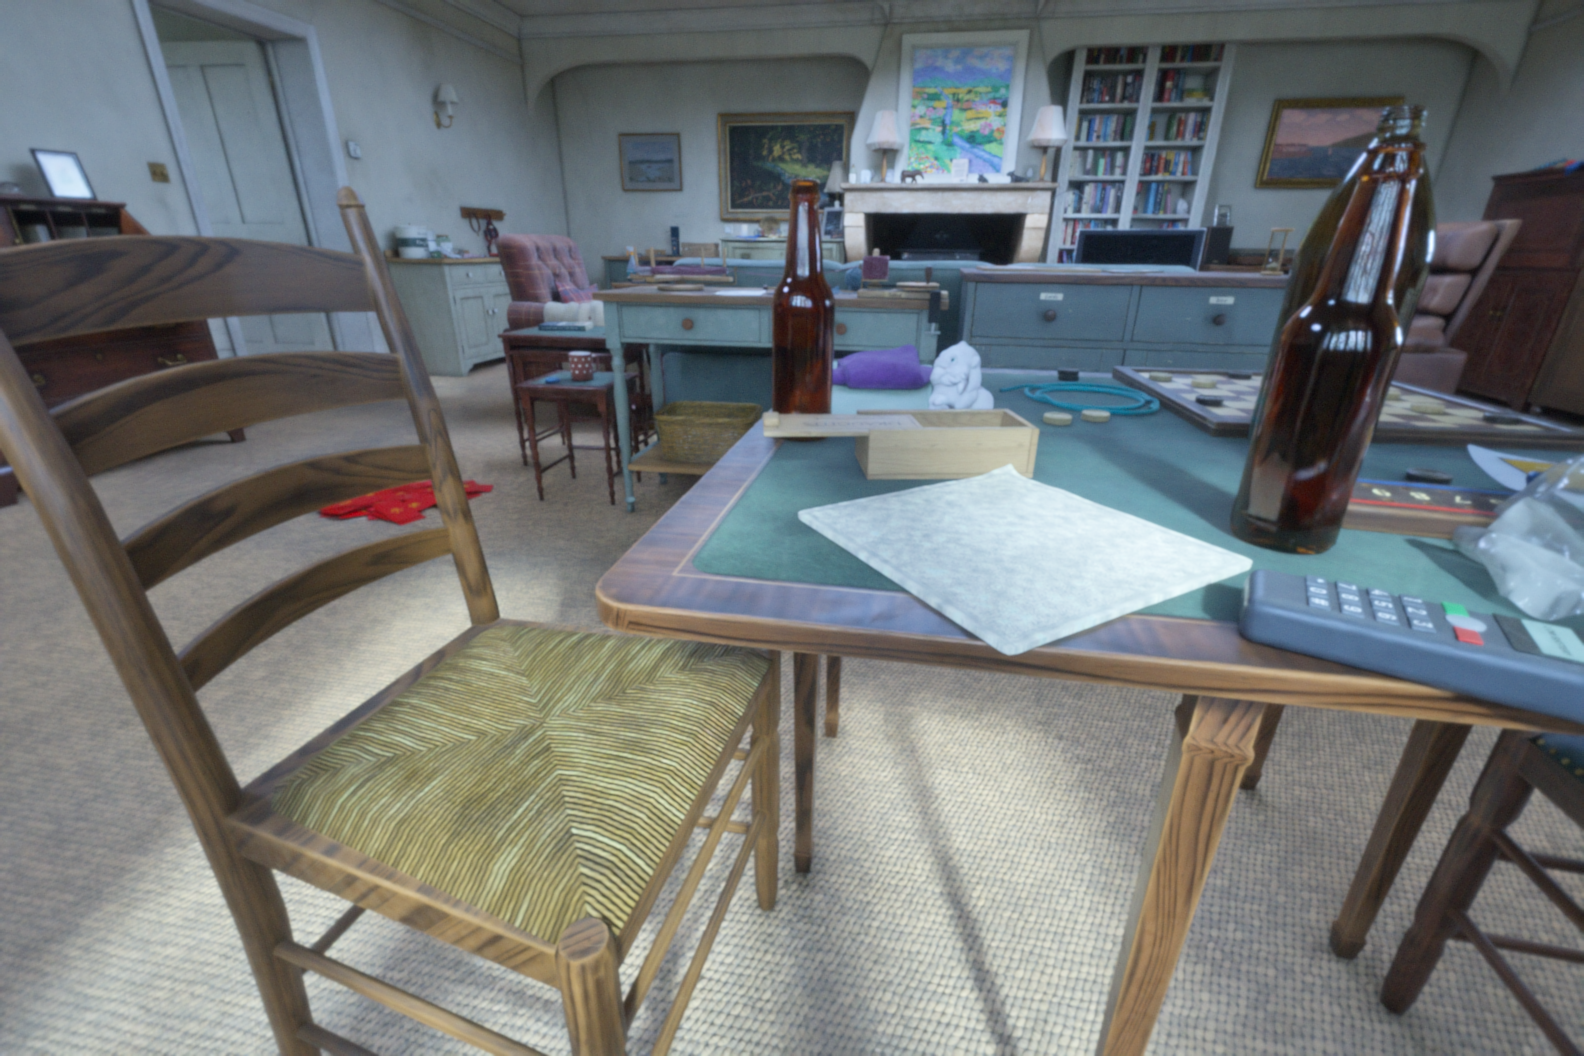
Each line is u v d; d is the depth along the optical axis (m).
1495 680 0.289
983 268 2.040
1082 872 1.078
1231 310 1.900
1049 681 1.555
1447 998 0.902
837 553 0.432
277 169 4.338
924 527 0.463
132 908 1.001
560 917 0.501
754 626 0.358
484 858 0.540
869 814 1.184
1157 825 0.488
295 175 4.380
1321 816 1.192
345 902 1.014
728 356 2.726
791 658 1.630
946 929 0.985
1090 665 0.332
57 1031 0.845
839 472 0.586
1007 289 1.980
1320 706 0.320
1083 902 1.029
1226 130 5.850
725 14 5.660
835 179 6.263
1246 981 0.920
